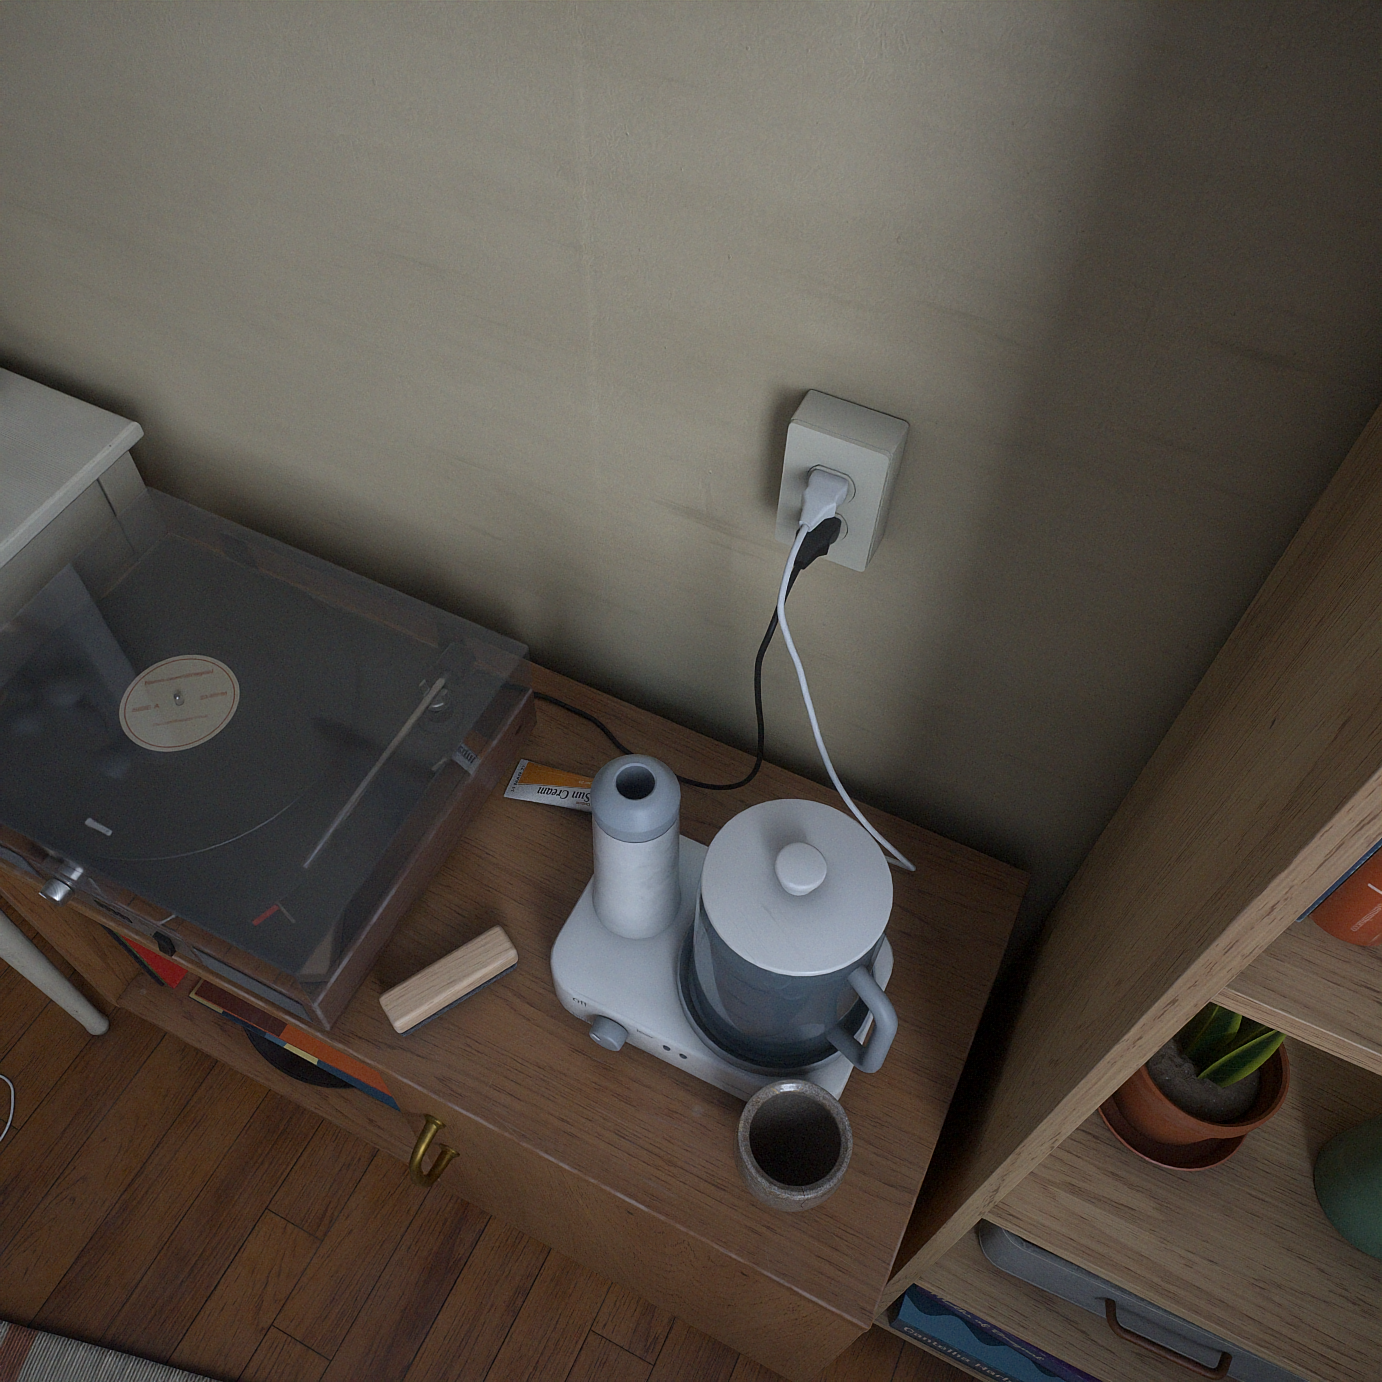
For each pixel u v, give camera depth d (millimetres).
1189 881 593
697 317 814
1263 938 484
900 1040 987
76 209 1037
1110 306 673
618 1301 1433
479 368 953
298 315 1007
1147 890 690
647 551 1032
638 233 783
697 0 649
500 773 1096
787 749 1165
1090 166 620
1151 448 729
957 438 790
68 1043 1596
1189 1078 877
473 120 776
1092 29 572
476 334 925
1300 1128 947
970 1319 1280
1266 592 704
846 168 683
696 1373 1392
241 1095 1562
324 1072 1390
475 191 819
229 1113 1549
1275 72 551
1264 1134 944
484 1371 1390
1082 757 975
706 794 1114
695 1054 919
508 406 972
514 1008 997
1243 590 777
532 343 905
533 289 863
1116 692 901
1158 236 631
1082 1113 685
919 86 629
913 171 666
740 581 1005
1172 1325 1038
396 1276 1445
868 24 617
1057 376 722
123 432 1187
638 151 737
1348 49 531
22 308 1198
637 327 845
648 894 911
